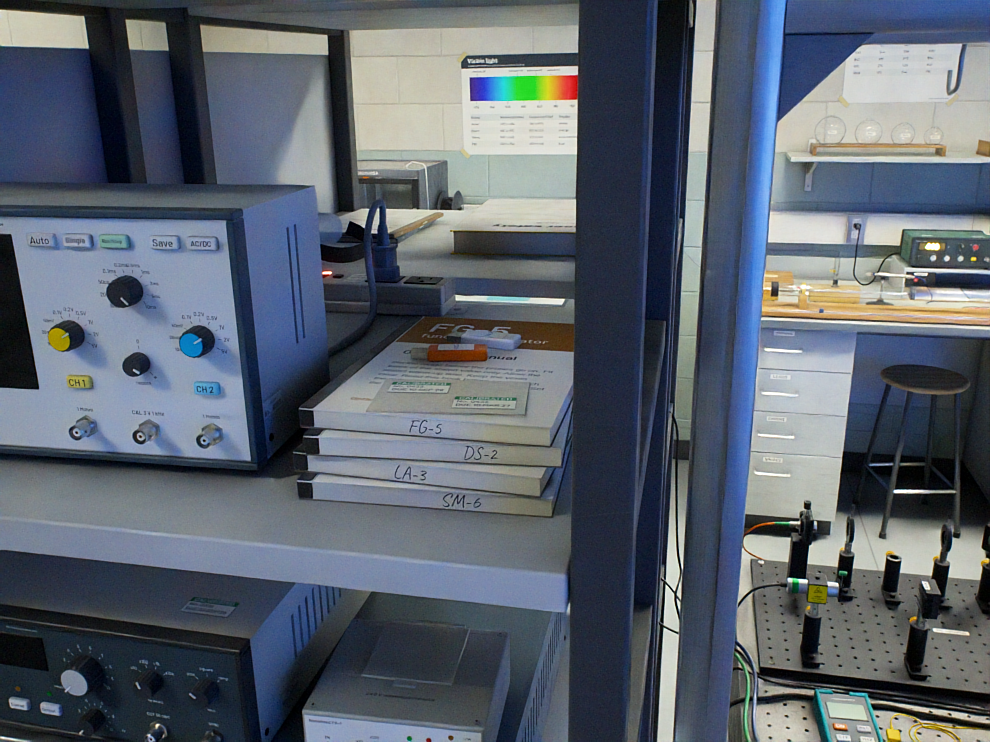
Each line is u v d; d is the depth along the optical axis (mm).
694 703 810
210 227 505
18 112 847
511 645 758
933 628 1458
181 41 1066
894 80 3632
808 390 3372
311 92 1473
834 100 3703
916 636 1345
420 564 461
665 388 915
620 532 431
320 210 1534
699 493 746
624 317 398
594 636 452
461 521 499
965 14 600
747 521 3671
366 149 4189
